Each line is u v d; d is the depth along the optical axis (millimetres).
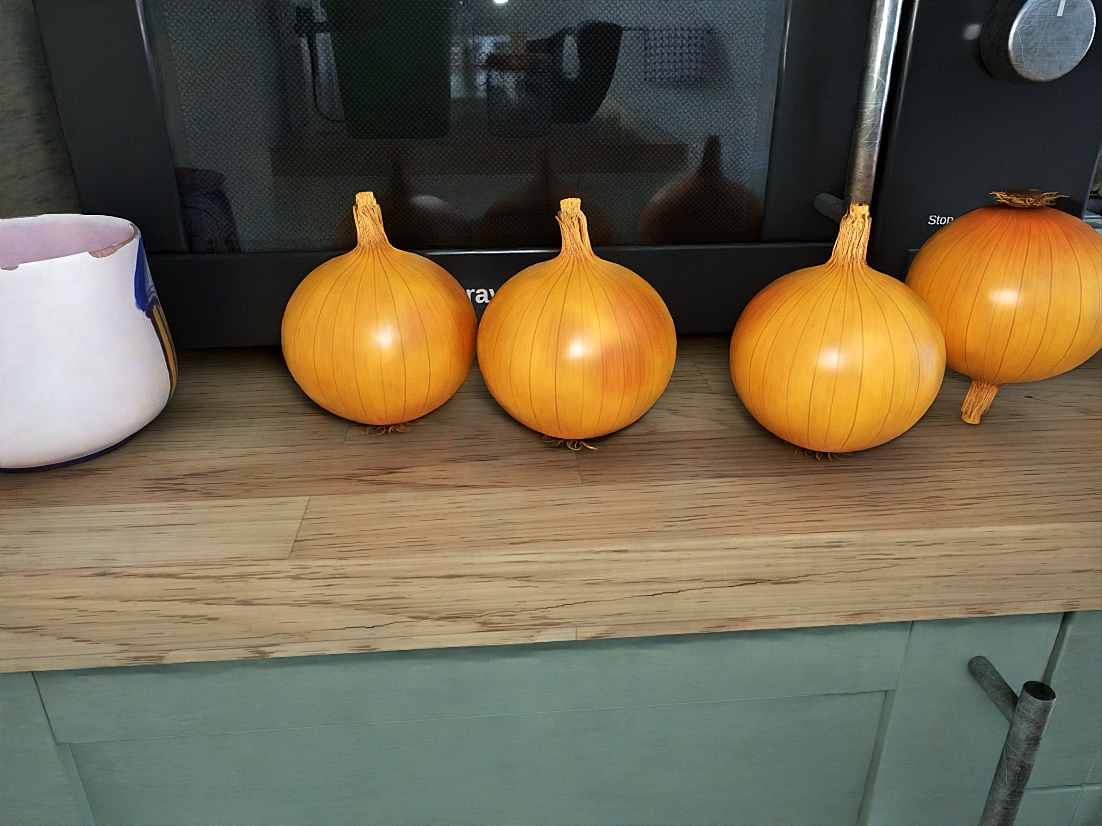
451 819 399
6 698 336
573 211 310
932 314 308
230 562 273
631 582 289
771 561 291
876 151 356
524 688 358
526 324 304
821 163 399
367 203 320
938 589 303
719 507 305
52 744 348
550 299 305
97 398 313
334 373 315
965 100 393
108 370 315
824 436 306
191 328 406
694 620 299
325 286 319
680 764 397
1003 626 367
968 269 319
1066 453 344
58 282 295
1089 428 365
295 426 365
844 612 303
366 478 324
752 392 315
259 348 452
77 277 300
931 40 380
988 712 389
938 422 371
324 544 283
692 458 339
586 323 300
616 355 301
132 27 350
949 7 375
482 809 398
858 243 305
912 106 392
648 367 309
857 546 291
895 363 290
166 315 403
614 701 366
